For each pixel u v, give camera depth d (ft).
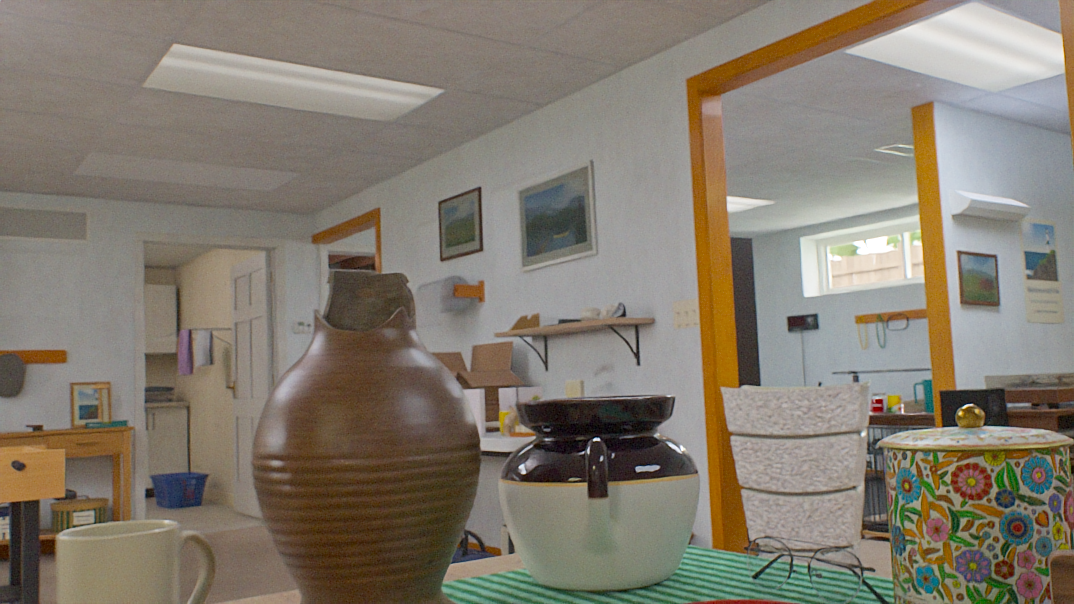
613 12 11.324
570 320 13.721
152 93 13.604
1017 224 16.834
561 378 14.523
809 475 10.436
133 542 2.039
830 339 27.529
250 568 16.489
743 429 10.732
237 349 24.872
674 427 12.420
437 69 13.087
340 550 2.167
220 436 27.247
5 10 10.550
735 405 10.773
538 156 15.131
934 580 2.035
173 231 21.245
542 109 15.057
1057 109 16.462
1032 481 1.976
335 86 13.632
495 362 15.408
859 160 19.796
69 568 2.023
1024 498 1.972
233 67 12.674
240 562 17.130
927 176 15.619
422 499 2.194
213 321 28.011
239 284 24.798
